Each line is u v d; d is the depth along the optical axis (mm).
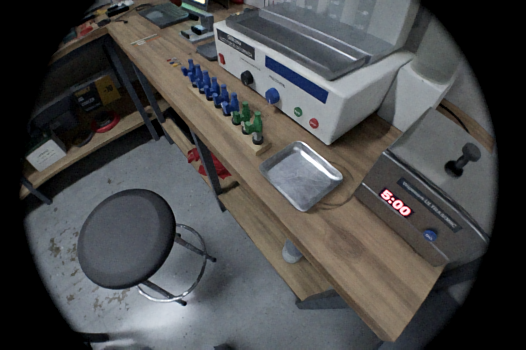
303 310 1029
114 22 926
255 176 402
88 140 1355
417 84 383
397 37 394
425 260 311
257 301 1056
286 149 420
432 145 269
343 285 296
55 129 1364
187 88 545
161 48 706
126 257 582
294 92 418
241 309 1034
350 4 426
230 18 482
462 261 764
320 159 404
